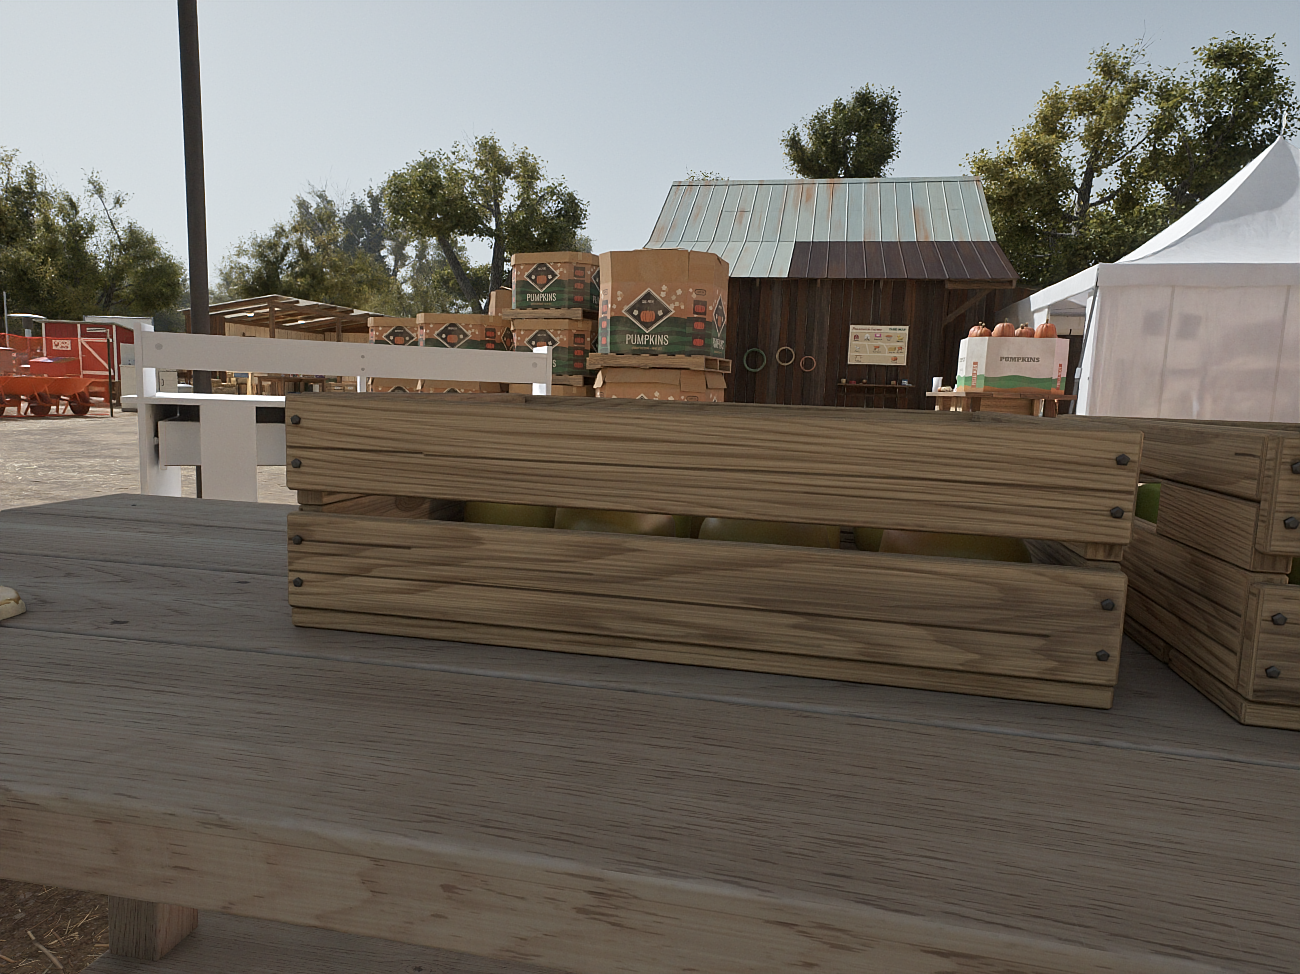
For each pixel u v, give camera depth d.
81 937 1.253
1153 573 0.472
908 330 13.208
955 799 0.292
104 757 0.302
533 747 0.320
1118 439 0.366
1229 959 0.216
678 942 0.240
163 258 40.501
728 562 0.406
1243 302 9.220
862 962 0.230
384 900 0.258
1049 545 0.440
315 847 0.261
